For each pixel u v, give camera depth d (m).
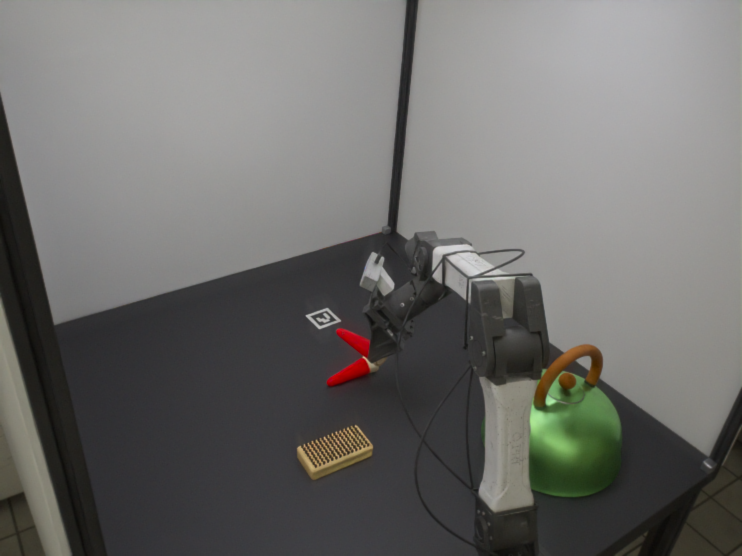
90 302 1.511
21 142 1.271
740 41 1.035
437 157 1.697
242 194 1.603
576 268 1.422
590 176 1.330
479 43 1.478
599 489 1.191
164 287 1.603
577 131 1.327
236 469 1.185
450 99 1.602
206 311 1.562
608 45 1.221
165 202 1.499
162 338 1.471
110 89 1.317
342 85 1.617
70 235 1.411
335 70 1.586
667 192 1.203
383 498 1.152
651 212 1.240
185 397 1.325
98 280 1.496
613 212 1.308
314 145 1.653
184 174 1.493
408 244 1.222
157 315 1.538
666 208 1.213
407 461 1.224
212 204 1.569
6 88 1.214
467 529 1.111
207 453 1.211
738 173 1.091
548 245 1.469
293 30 1.477
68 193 1.367
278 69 1.501
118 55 1.295
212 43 1.388
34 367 0.359
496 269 0.976
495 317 0.892
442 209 1.736
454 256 1.038
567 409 1.180
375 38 1.607
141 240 1.510
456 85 1.572
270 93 1.518
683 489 1.209
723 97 1.078
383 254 1.824
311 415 1.305
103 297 1.523
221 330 1.507
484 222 1.618
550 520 1.136
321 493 1.153
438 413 1.331
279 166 1.625
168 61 1.355
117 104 1.338
